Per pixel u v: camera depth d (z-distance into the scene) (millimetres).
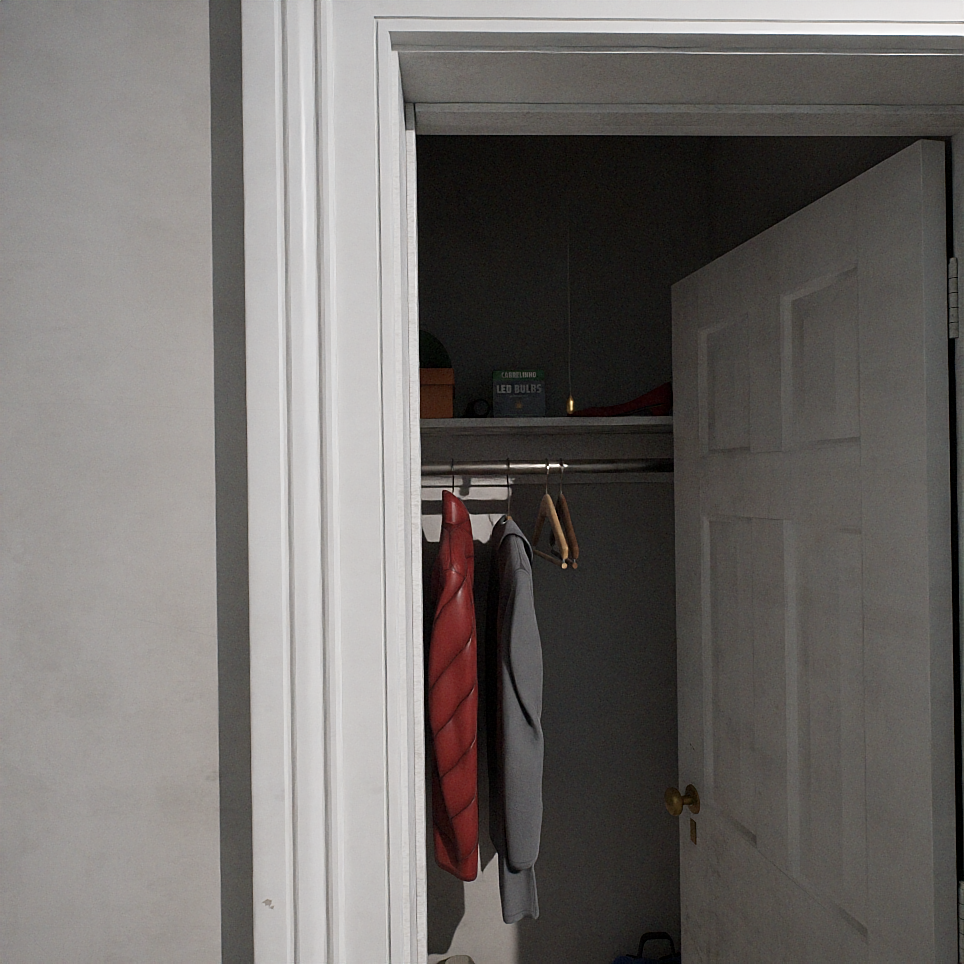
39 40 671
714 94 767
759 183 1590
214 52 676
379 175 665
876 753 950
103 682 671
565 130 841
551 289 1893
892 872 925
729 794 1315
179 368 674
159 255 674
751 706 1253
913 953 893
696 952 1436
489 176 1888
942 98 782
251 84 632
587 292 1896
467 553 1522
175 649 673
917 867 885
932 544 865
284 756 632
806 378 1086
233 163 677
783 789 1150
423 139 1882
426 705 1877
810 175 1361
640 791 1896
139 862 671
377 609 660
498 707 1493
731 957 1316
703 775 1399
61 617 670
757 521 1210
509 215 1890
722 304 1309
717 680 1355
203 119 676
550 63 706
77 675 670
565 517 1514
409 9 663
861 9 678
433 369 1567
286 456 642
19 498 669
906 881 903
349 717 659
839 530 1024
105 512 671
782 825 1153
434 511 1880
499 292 1888
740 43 688
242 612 675
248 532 632
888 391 921
